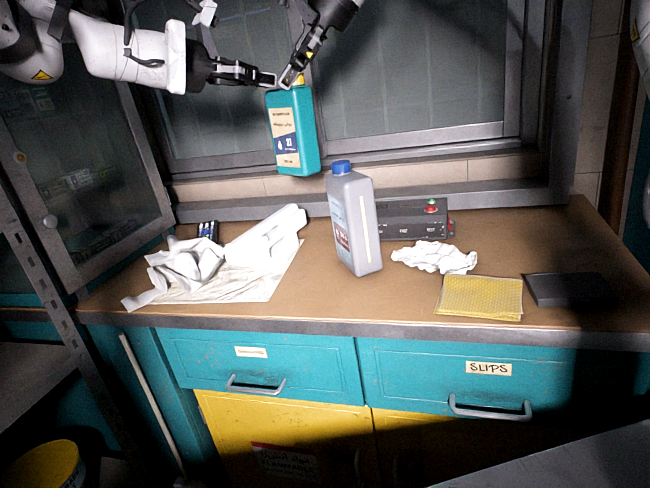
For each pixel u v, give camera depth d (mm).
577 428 684
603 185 999
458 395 724
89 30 511
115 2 1203
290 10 1080
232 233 1170
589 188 1010
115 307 878
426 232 911
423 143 1173
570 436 735
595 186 1004
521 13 976
